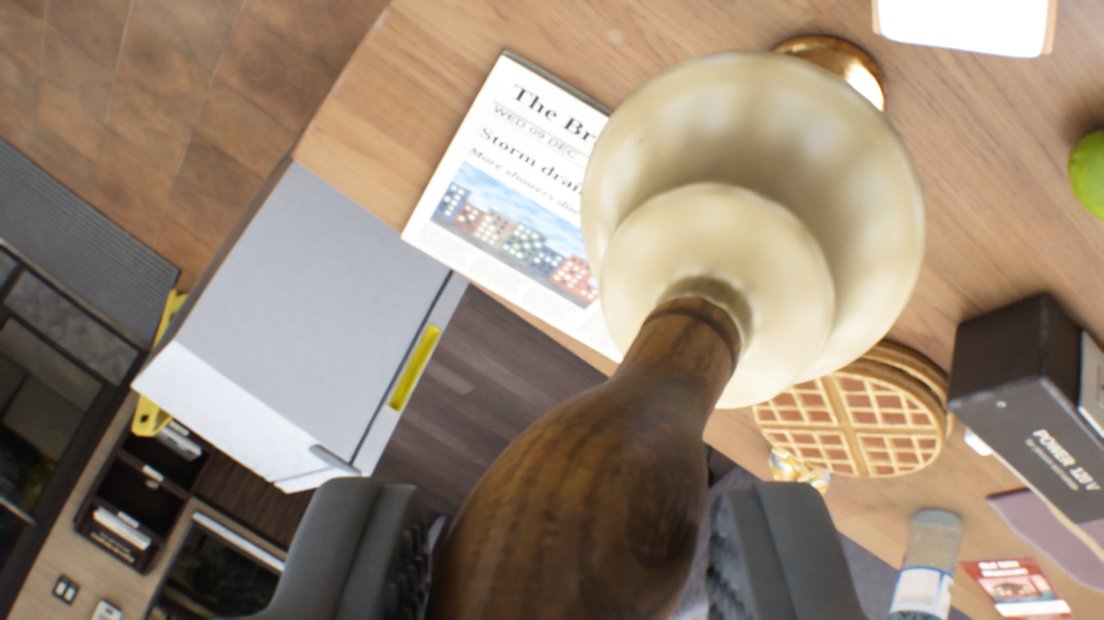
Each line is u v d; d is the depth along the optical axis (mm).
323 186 1753
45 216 3475
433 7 587
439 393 3373
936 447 734
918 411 701
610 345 842
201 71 2269
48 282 4149
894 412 715
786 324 157
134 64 2343
